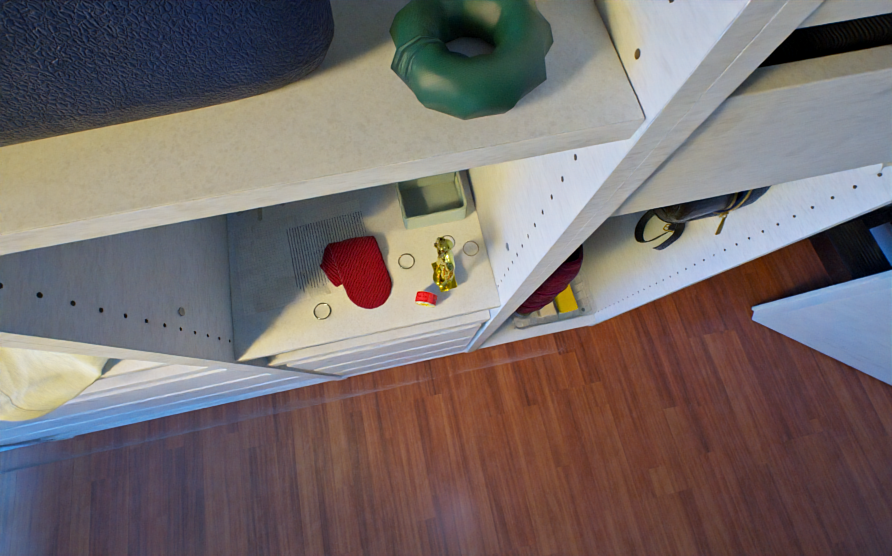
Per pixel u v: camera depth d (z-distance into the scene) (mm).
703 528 1314
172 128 207
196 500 1333
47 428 992
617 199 302
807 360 1478
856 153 350
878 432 1405
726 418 1416
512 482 1353
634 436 1397
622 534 1308
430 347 1070
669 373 1462
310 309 666
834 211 577
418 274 685
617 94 214
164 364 550
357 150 203
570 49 223
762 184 377
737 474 1363
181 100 190
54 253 354
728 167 319
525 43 186
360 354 898
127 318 426
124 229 206
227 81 186
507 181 491
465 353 1480
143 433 1394
